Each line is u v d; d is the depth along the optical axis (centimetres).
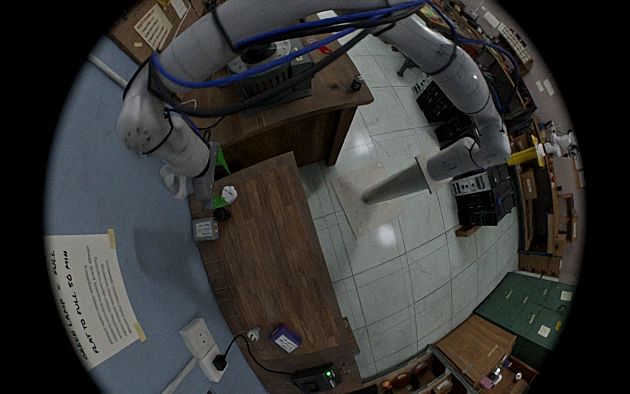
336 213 135.1
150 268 28.7
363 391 114.1
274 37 9.1
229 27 8.1
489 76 105.3
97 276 11.5
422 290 133.6
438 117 126.0
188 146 21.6
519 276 105.9
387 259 134.3
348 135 137.3
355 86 50.1
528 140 95.9
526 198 112.7
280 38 9.2
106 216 17.3
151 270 28.8
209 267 52.1
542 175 86.5
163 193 40.4
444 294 133.5
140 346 15.5
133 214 26.6
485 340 81.1
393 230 135.1
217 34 8.2
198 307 42.1
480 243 135.6
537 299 51.2
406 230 135.2
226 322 53.1
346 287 133.3
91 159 12.0
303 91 51.6
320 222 134.8
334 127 78.3
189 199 52.8
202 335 34.4
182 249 44.4
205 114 8.6
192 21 45.4
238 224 52.5
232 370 41.3
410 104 139.5
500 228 136.6
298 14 8.7
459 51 11.1
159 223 36.4
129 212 25.2
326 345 51.4
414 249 134.8
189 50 8.2
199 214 52.7
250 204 52.8
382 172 135.3
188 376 23.4
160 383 14.1
